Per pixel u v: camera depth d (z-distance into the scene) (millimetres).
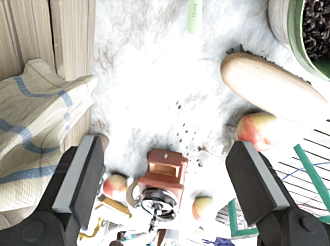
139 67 348
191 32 254
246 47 290
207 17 275
